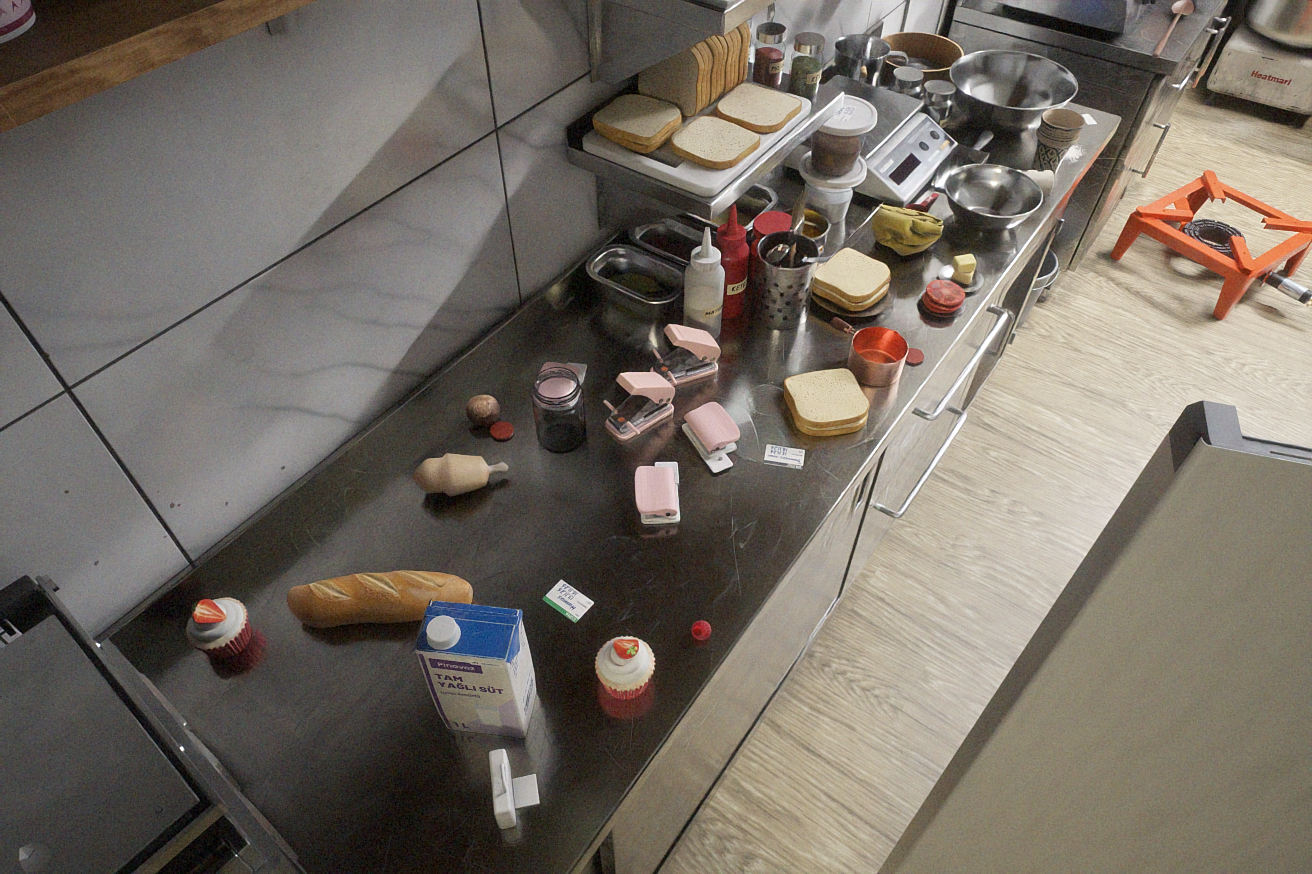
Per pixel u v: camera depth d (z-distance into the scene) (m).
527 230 1.316
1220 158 3.365
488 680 0.877
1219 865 1.063
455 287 1.239
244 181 0.897
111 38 0.414
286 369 1.052
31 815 0.675
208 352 0.952
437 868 0.892
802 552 1.147
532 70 1.172
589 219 1.439
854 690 1.933
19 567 0.886
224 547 1.081
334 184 0.990
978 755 1.042
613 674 0.980
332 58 0.917
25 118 0.396
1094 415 2.482
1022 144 1.812
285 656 1.047
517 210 1.276
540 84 1.197
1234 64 3.470
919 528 2.223
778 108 1.315
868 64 1.806
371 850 0.903
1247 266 2.625
